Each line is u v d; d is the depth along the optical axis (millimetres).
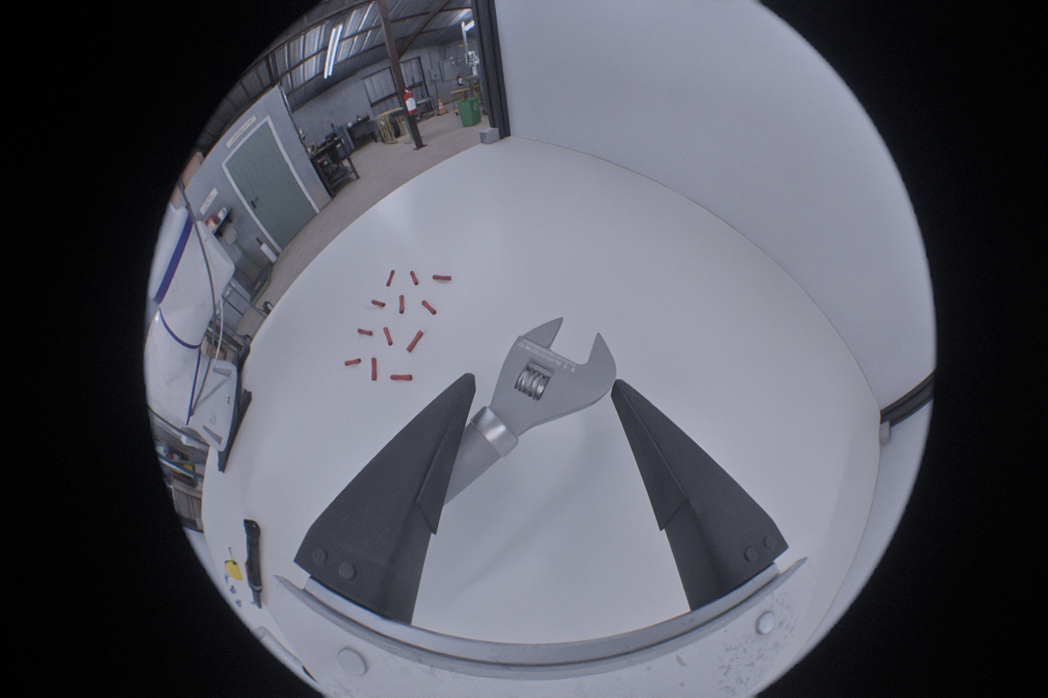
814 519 114
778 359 217
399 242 337
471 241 318
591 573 149
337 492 178
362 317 275
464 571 153
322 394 229
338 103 2757
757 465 170
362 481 51
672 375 221
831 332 224
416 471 61
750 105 141
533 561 157
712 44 93
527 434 207
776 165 181
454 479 97
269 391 233
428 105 4164
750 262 289
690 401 208
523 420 116
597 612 130
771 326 238
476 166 439
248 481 158
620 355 234
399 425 213
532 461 196
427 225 348
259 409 218
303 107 1942
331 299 299
